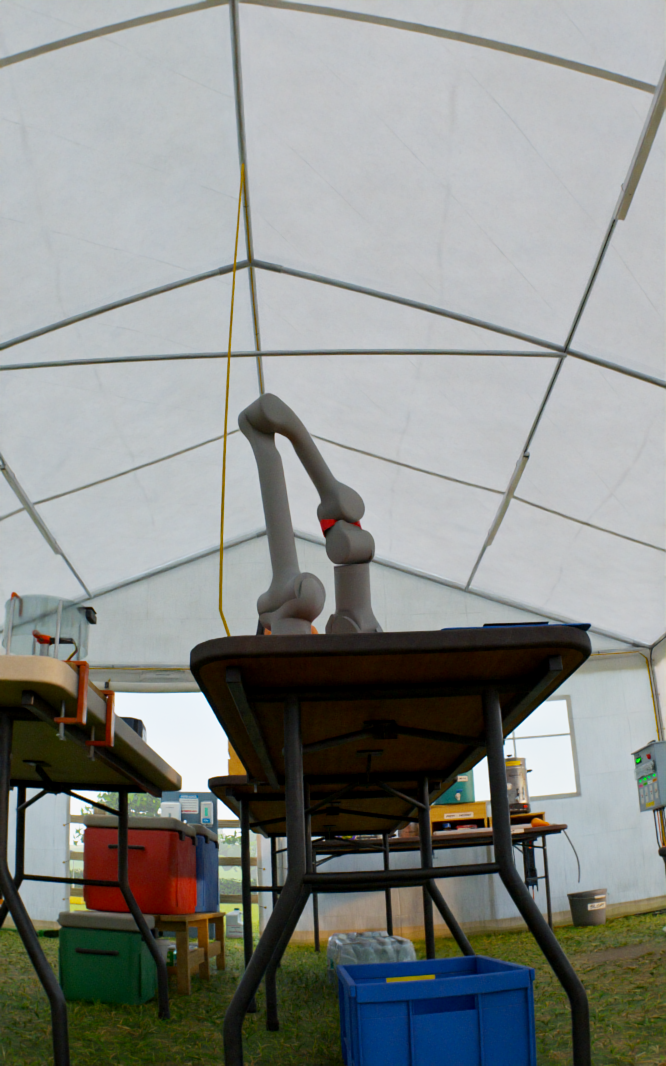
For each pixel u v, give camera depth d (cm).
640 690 601.9
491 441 460.6
